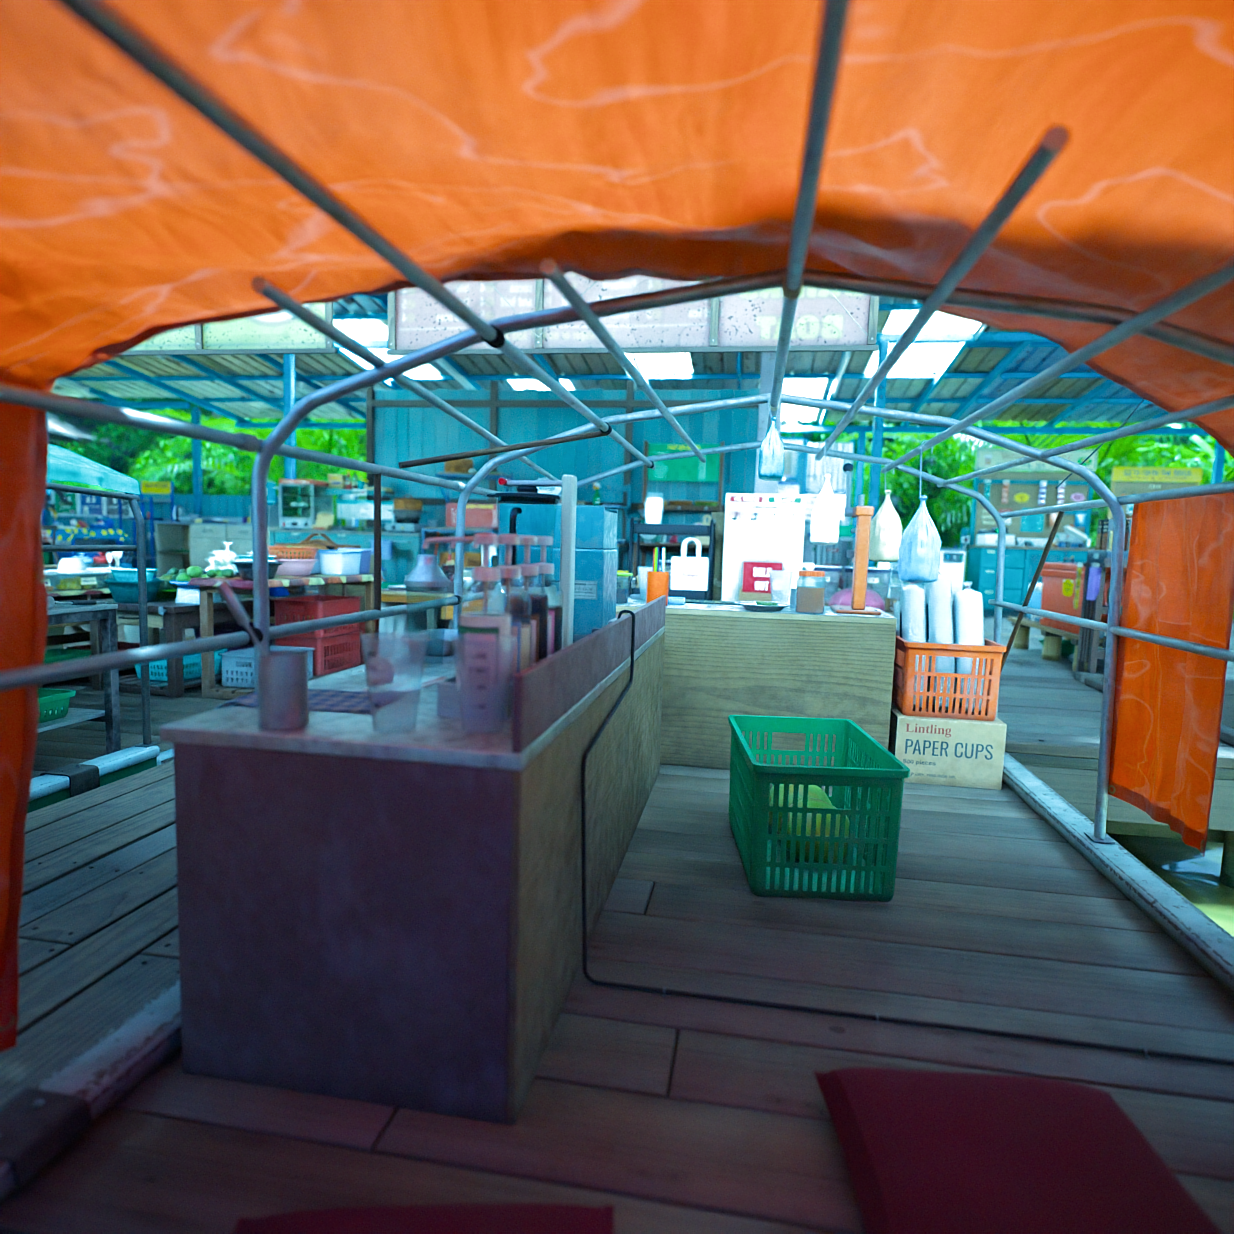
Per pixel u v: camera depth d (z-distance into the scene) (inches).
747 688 104.60
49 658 144.02
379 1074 41.45
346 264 38.39
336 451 659.49
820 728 85.13
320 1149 38.48
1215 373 49.77
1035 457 78.32
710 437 300.33
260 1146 38.55
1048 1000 53.47
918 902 67.73
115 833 77.50
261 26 23.92
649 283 123.94
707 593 160.46
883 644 101.07
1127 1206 32.15
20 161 26.95
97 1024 47.76
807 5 25.30
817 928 62.54
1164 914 63.07
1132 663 76.72
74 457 98.46
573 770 50.37
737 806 78.33
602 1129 40.38
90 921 60.08
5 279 32.54
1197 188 32.73
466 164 32.62
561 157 32.43
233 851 41.62
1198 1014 52.38
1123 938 62.43
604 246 44.02
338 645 162.07
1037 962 58.41
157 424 42.85
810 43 26.92
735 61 27.36
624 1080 44.16
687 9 25.08
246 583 135.30
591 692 55.12
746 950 58.82
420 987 40.53
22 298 33.31
